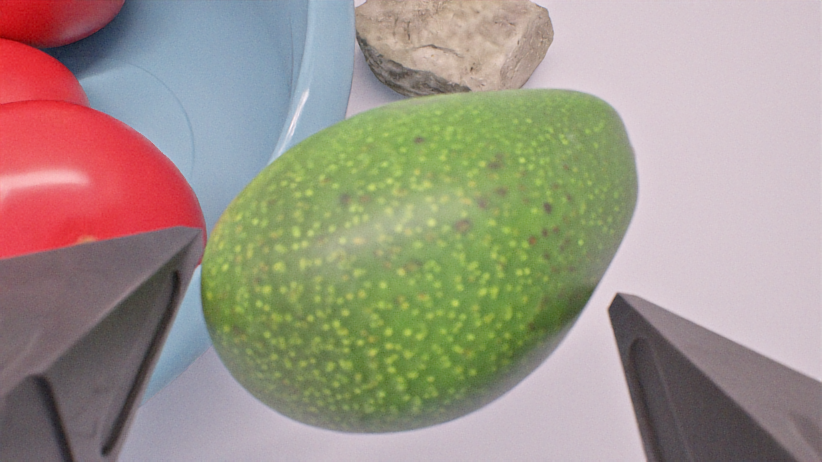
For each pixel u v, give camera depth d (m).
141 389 0.082
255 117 0.312
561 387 0.293
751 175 0.329
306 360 0.077
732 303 0.309
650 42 0.348
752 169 0.330
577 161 0.091
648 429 0.092
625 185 0.099
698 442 0.079
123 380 0.076
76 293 0.069
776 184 0.328
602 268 0.095
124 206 0.217
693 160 0.329
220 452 0.277
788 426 0.069
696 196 0.324
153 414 0.280
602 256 0.093
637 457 0.286
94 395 0.065
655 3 0.356
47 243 0.203
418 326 0.075
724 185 0.326
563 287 0.085
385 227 0.075
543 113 0.094
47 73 0.261
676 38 0.350
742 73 0.346
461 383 0.080
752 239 0.319
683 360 0.085
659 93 0.339
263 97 0.309
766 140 0.335
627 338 0.103
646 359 0.097
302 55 0.187
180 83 0.323
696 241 0.317
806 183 0.329
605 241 0.094
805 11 0.360
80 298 0.068
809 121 0.340
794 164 0.332
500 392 0.088
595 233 0.091
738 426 0.072
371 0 0.299
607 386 0.294
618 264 0.311
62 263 0.077
